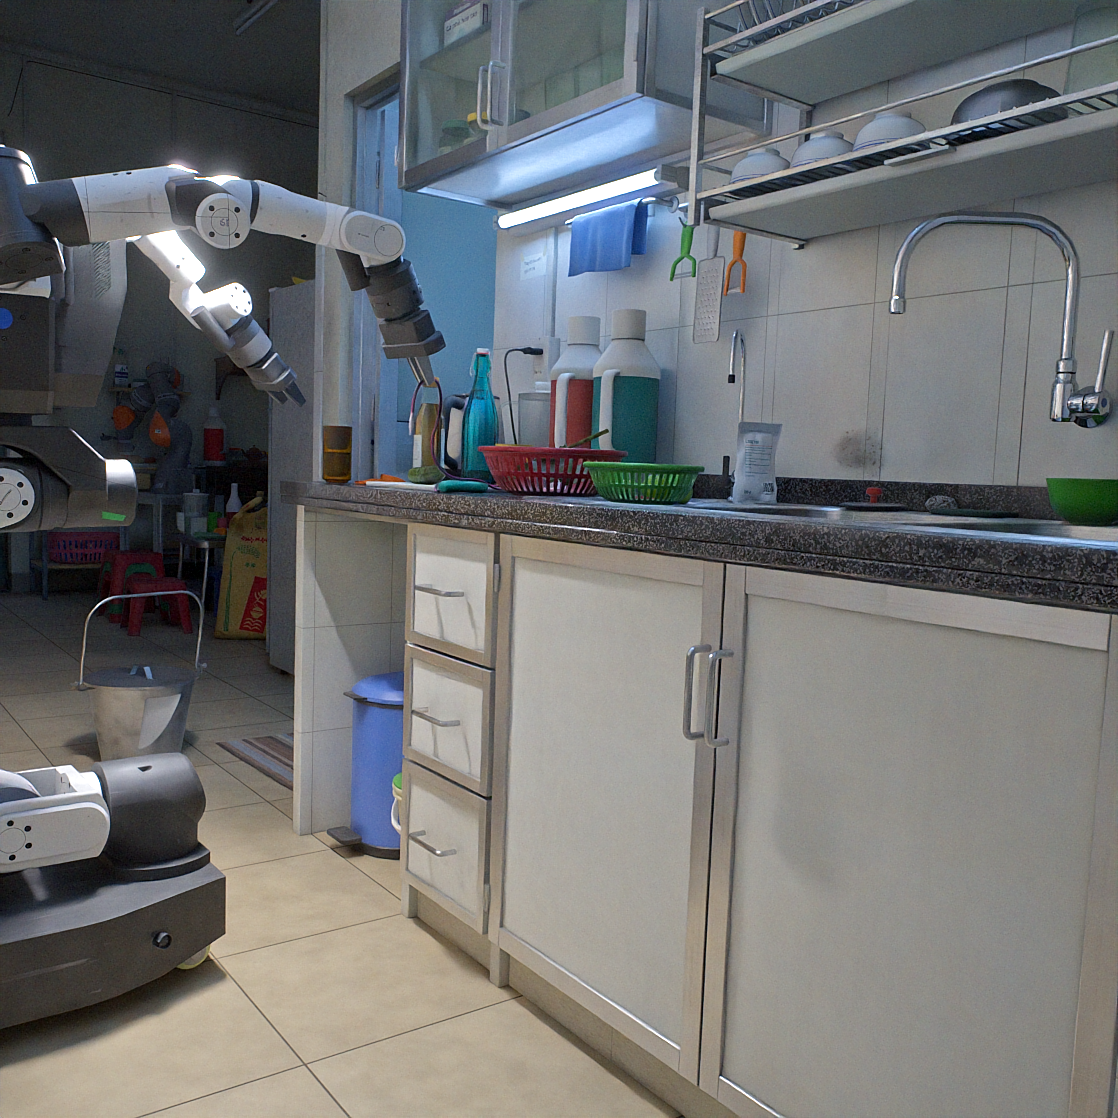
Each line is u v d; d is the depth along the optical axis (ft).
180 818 6.114
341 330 11.888
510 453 6.086
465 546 6.092
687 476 5.581
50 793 6.142
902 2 4.898
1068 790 3.259
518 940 5.723
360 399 11.952
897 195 5.282
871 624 3.833
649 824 4.853
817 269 6.400
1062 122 4.294
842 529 3.814
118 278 5.546
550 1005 5.722
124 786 5.943
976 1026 3.535
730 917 4.449
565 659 5.341
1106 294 5.018
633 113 6.487
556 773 5.429
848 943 3.955
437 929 6.703
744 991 4.395
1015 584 3.284
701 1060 4.586
